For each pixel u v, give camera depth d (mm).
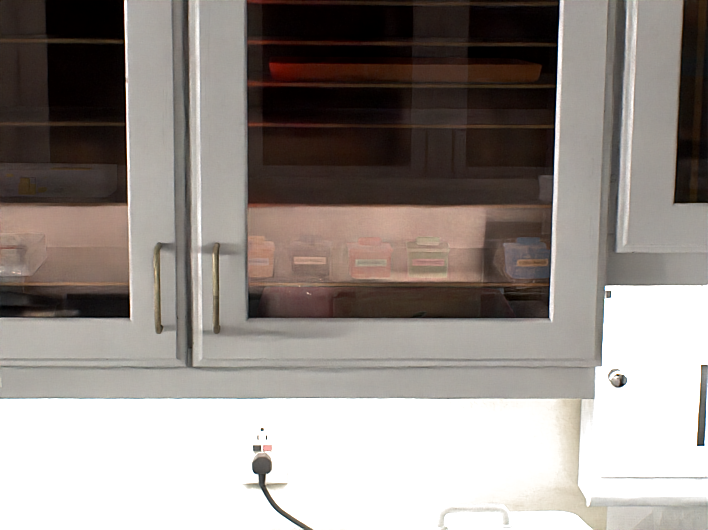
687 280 1778
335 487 2126
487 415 2114
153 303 1739
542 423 2119
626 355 1997
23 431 2094
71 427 2096
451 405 2110
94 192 1850
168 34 1682
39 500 2114
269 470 2088
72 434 2098
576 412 2118
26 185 1787
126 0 1674
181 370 1777
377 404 2106
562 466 2132
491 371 1790
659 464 2027
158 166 1710
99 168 1830
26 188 1788
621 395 2007
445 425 2115
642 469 2027
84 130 2013
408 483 2129
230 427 2104
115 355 1749
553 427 2121
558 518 1978
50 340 1743
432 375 1789
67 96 2004
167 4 1676
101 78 2001
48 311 1850
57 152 2017
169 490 2118
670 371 2003
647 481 2031
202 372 1778
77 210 2033
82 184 1802
